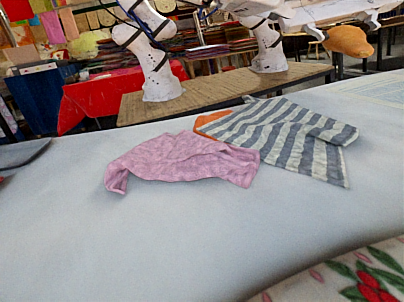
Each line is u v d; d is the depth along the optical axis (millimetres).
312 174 234
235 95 621
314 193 212
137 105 686
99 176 310
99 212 236
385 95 418
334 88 513
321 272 142
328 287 133
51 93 1824
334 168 237
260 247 172
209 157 290
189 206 223
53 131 1920
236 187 240
